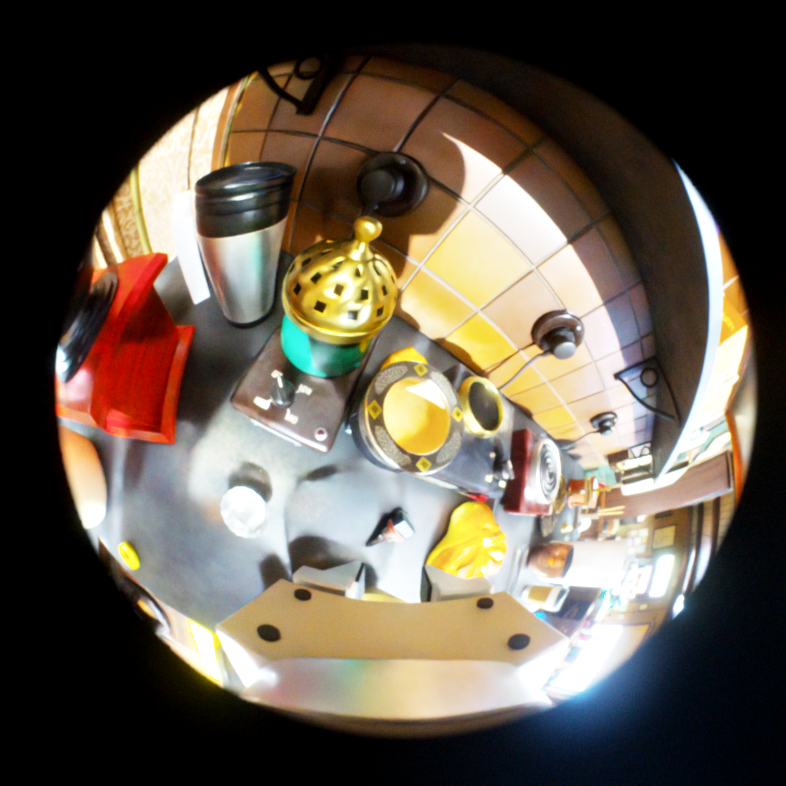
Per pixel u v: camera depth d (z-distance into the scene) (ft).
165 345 0.318
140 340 0.185
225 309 0.473
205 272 0.525
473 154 0.296
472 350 1.053
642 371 0.574
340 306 0.364
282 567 0.400
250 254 0.331
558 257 0.489
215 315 0.537
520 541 0.955
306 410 0.547
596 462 1.751
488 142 0.239
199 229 0.181
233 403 0.436
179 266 0.427
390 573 0.565
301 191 0.494
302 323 0.387
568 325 0.658
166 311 0.286
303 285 0.334
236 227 0.233
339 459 0.655
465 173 0.366
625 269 0.353
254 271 0.394
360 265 0.355
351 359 0.578
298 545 0.467
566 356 0.686
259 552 0.385
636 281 0.352
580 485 1.437
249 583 0.303
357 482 0.657
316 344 0.481
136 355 0.176
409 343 1.004
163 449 0.304
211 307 0.530
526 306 0.721
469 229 0.545
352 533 0.574
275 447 0.555
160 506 0.219
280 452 0.559
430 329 1.026
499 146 0.240
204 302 0.512
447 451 0.481
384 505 0.672
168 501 0.252
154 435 0.270
